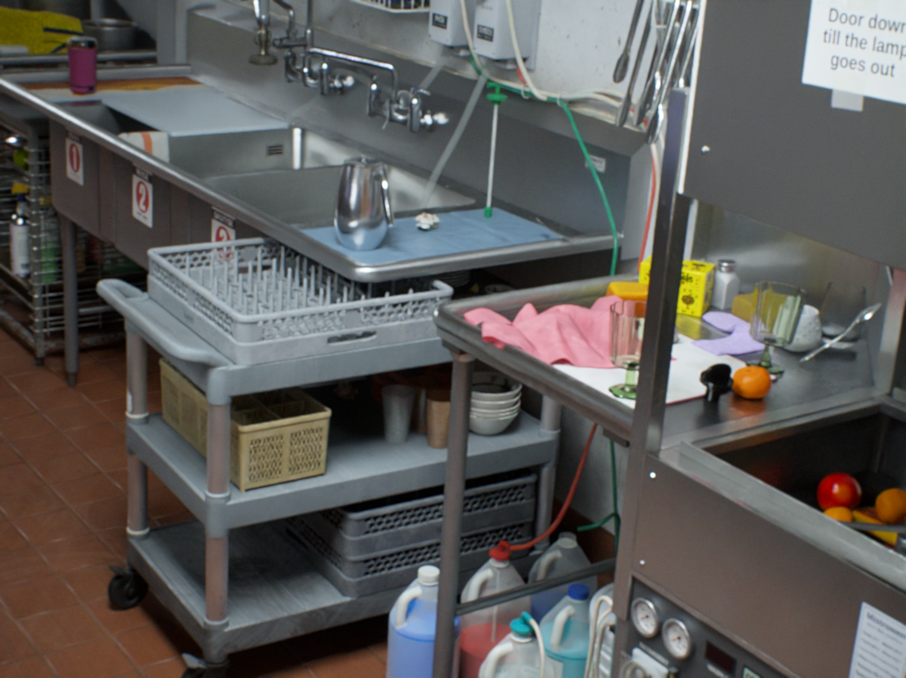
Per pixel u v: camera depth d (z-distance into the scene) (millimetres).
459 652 3229
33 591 3584
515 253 3312
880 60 1904
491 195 3880
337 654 3413
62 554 3762
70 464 4255
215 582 3090
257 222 3423
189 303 3132
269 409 3157
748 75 2092
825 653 2125
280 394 3314
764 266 3171
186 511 4032
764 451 2583
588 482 3835
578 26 3612
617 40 3506
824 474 2705
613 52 3523
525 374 2649
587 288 3087
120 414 4615
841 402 2651
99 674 3274
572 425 3855
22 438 4404
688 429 2486
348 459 3282
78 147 4352
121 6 5610
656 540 2389
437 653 3110
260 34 4156
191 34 5166
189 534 3528
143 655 3355
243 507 3059
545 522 3536
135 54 5370
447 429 3475
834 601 2097
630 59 3255
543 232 3575
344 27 4481
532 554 3542
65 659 3320
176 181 3746
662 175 2254
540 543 3553
